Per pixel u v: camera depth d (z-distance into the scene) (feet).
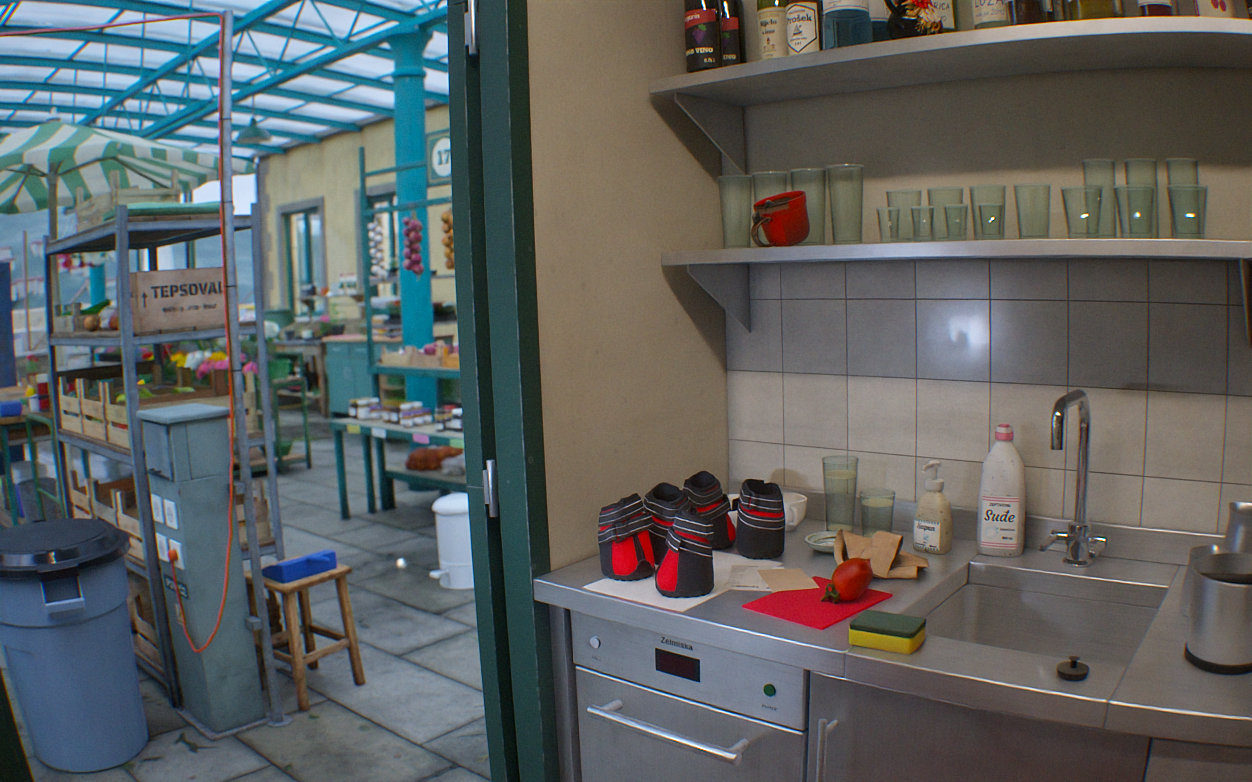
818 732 4.123
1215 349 4.564
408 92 20.519
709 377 6.599
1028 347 5.317
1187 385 4.699
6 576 7.620
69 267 31.409
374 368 19.264
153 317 9.820
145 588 11.489
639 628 5.065
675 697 4.971
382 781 8.579
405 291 21.141
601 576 5.368
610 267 5.759
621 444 5.926
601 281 5.705
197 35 27.896
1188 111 4.484
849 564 4.664
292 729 9.638
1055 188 5.099
